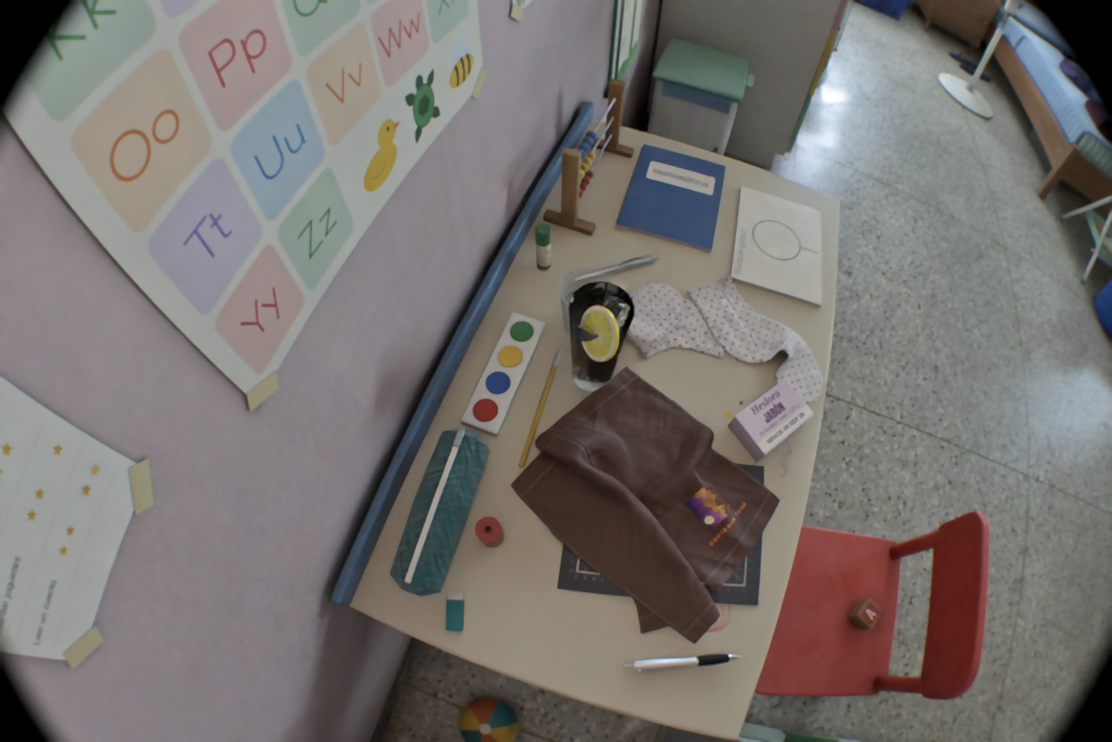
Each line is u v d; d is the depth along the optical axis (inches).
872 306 56.78
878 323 55.78
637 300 29.88
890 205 64.47
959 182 68.61
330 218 14.57
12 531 6.15
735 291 30.33
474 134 21.85
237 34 8.19
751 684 21.47
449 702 39.83
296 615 19.68
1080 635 37.78
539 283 30.51
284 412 15.67
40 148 5.08
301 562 19.20
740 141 64.20
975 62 94.13
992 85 89.16
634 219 32.23
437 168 19.96
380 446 23.81
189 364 10.94
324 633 22.88
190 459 11.77
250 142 10.21
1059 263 62.78
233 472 13.78
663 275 30.83
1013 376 53.09
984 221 65.01
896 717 37.49
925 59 88.80
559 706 39.88
